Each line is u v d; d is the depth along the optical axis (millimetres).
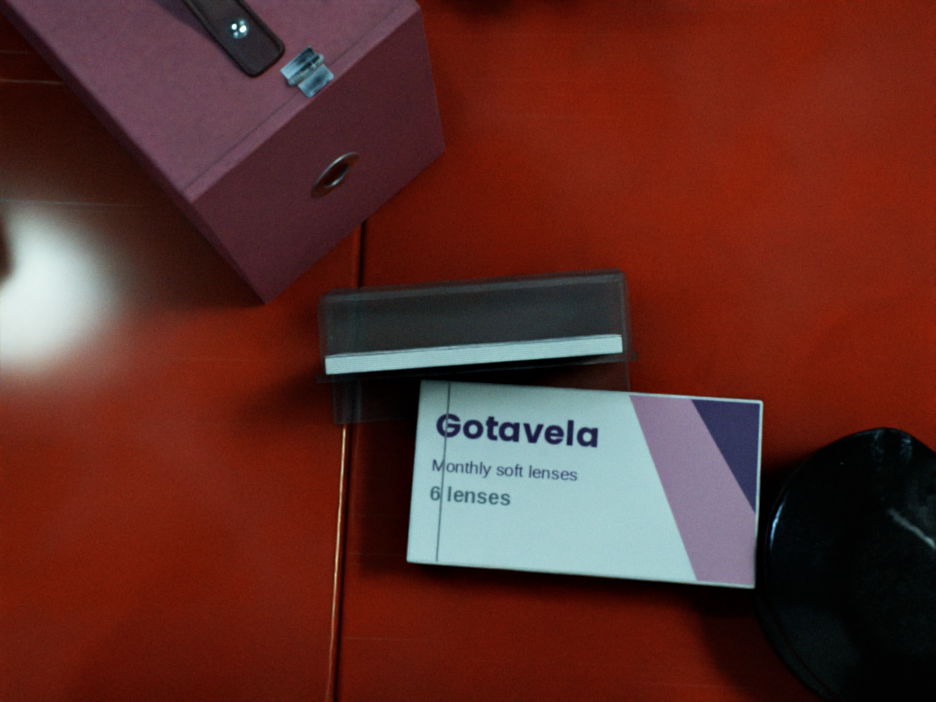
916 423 463
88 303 484
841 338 469
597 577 458
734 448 436
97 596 464
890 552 419
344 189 447
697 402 438
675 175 483
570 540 434
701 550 432
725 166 483
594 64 492
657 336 472
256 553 465
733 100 487
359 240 485
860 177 480
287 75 380
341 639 459
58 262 487
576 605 457
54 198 491
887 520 421
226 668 458
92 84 382
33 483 473
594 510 435
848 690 417
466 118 490
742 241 477
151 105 380
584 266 478
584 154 486
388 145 445
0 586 467
